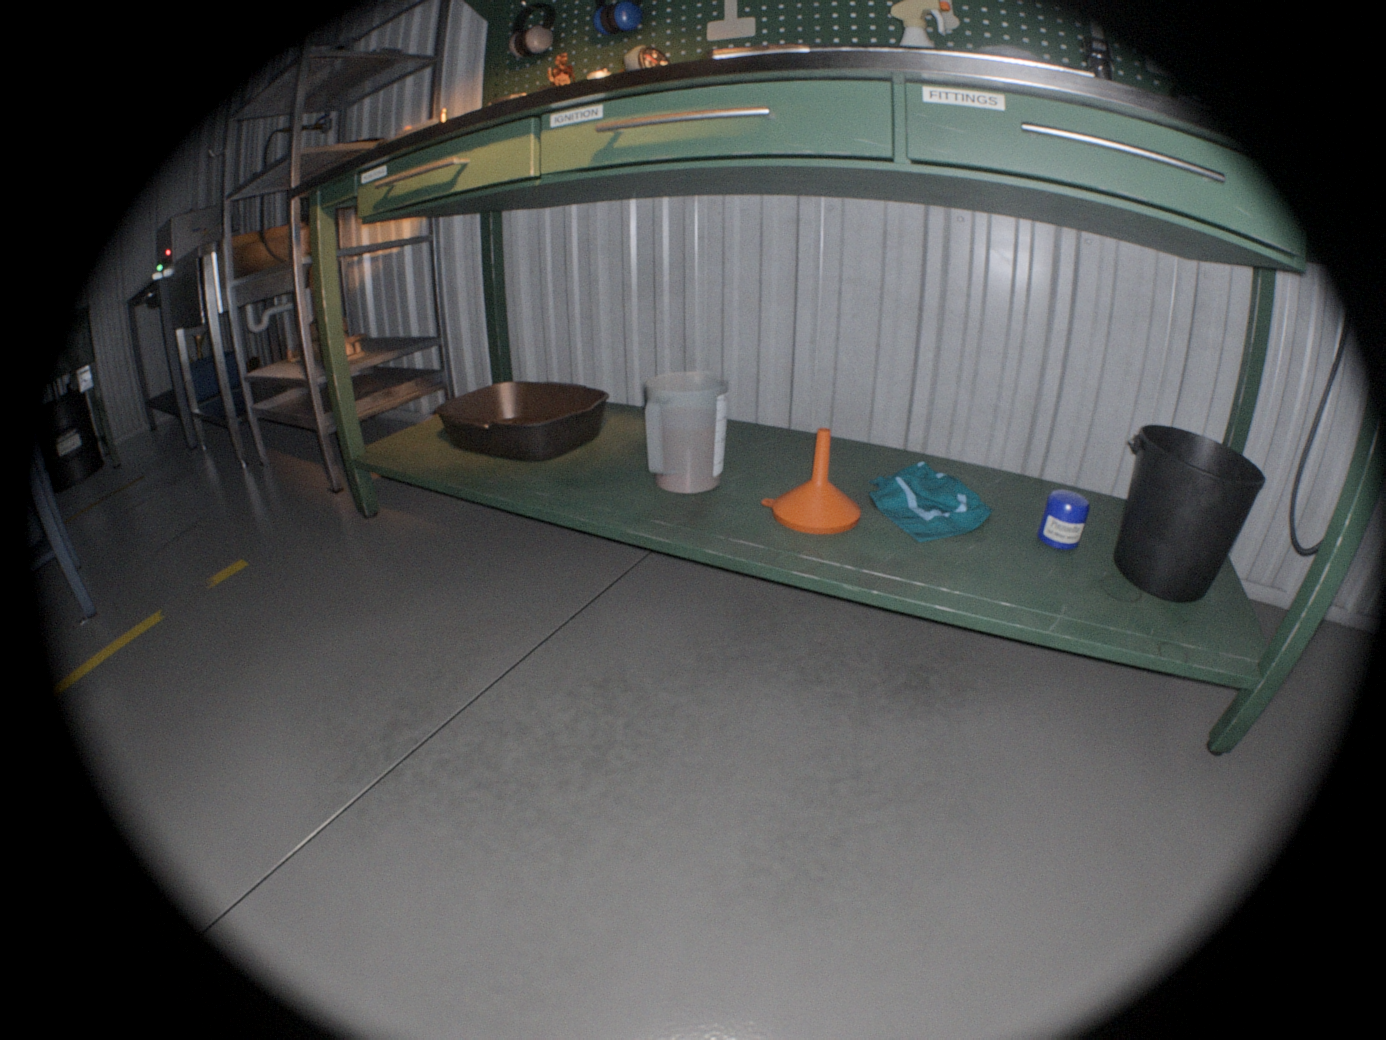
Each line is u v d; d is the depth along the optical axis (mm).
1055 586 783
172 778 565
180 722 673
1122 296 898
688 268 1277
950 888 535
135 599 957
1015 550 876
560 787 689
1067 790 640
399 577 1109
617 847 611
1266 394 802
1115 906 454
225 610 965
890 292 1124
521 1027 375
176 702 710
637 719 805
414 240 1421
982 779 681
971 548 883
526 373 1641
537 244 1433
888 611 1028
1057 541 870
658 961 471
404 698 812
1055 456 1130
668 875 577
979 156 464
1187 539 668
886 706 821
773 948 485
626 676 885
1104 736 717
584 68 1054
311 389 1299
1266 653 558
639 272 1356
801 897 546
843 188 817
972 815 630
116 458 1802
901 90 470
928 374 1163
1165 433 787
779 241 1175
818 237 1128
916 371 1175
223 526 1295
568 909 526
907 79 444
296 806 593
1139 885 471
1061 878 515
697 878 574
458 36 1122
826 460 924
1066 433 1095
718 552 876
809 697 844
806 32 831
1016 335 1046
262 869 484
